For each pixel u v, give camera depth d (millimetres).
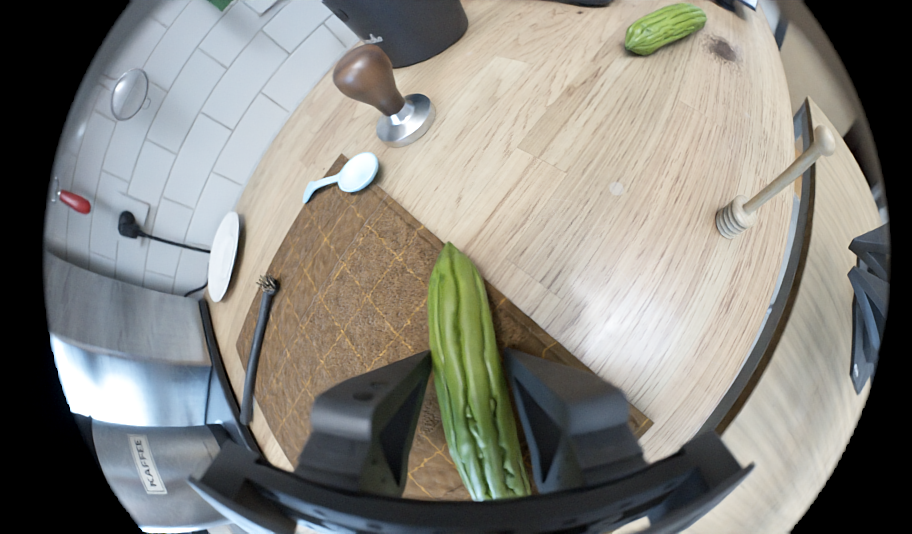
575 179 158
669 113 141
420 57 233
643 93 151
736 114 116
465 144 192
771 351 100
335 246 211
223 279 293
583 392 68
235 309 276
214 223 325
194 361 221
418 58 234
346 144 247
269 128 325
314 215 232
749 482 63
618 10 174
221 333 288
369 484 50
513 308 150
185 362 205
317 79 333
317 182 224
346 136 251
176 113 171
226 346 275
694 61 135
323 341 195
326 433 58
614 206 146
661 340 120
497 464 99
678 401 106
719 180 120
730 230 106
